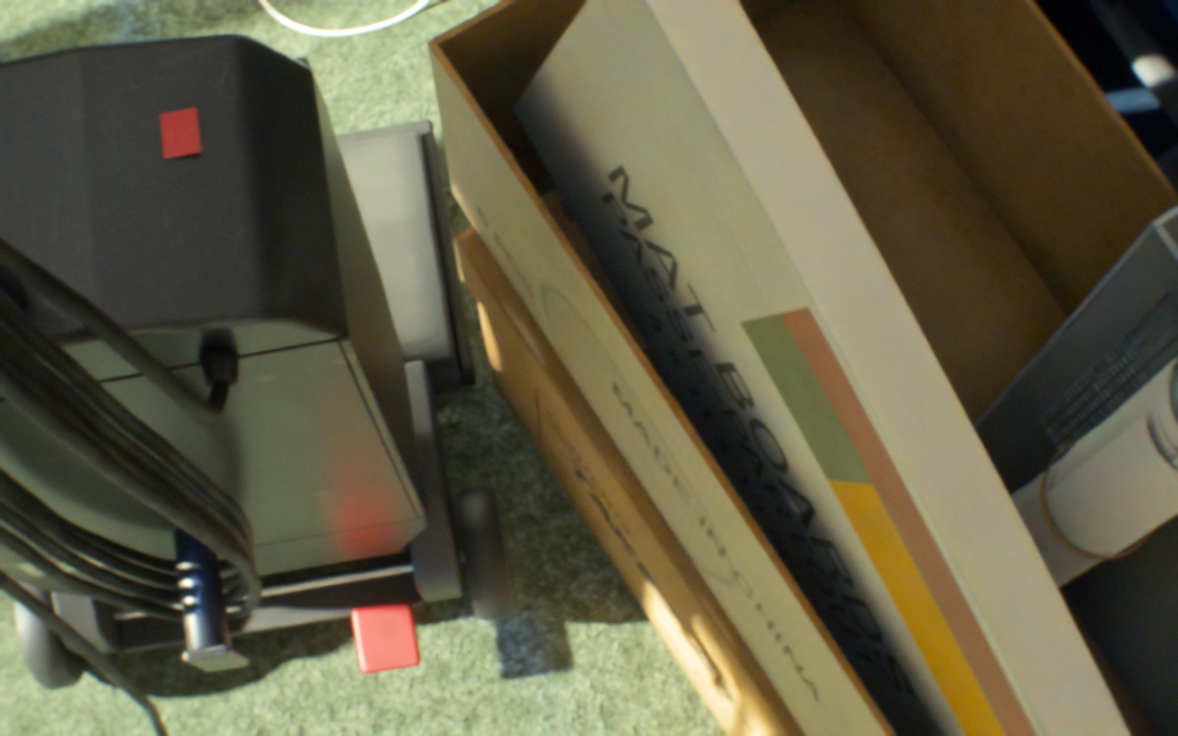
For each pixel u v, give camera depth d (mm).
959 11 861
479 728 1178
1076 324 708
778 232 571
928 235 956
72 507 846
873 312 575
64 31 1321
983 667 612
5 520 706
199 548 928
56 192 628
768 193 570
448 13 1326
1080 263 893
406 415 990
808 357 616
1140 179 784
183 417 730
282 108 671
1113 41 1249
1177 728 843
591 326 799
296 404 742
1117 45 1248
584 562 1210
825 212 573
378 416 785
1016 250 954
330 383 721
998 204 949
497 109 888
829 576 764
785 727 887
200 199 637
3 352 499
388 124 1300
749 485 818
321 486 896
